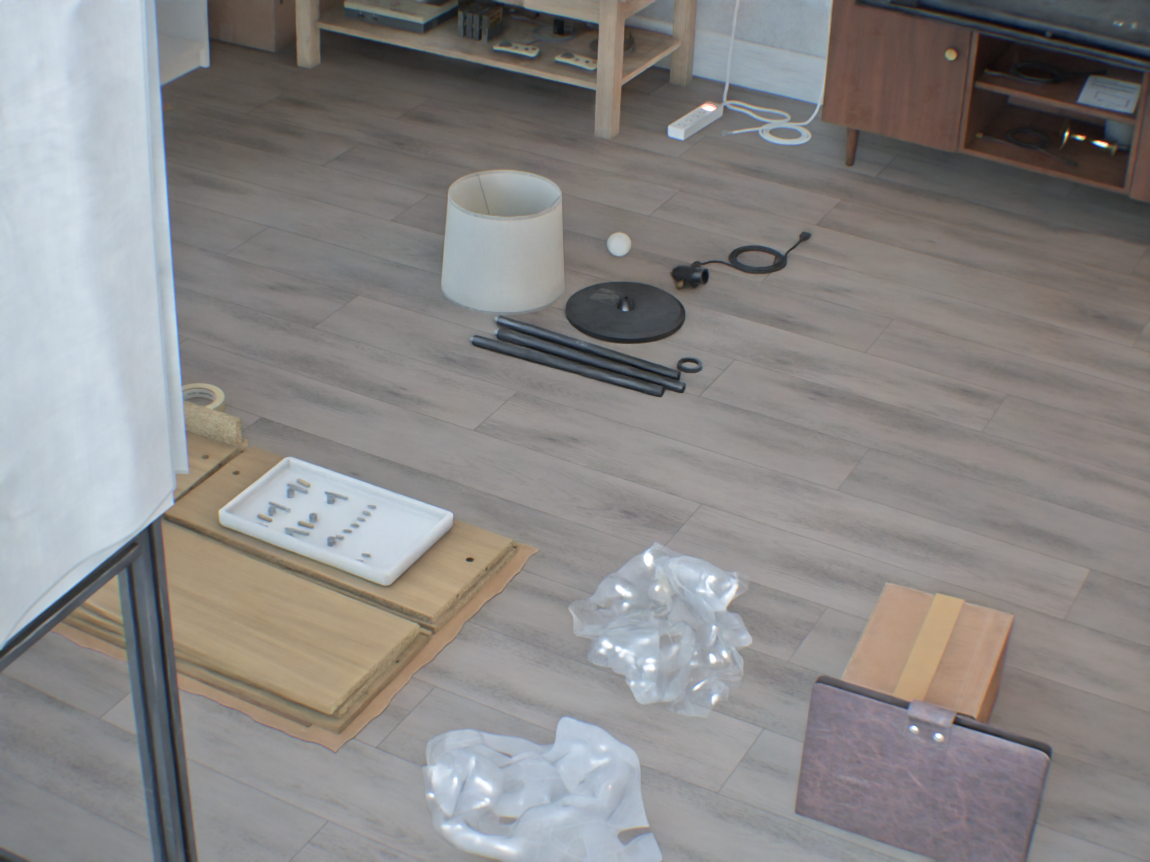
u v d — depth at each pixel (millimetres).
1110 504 3715
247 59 5572
